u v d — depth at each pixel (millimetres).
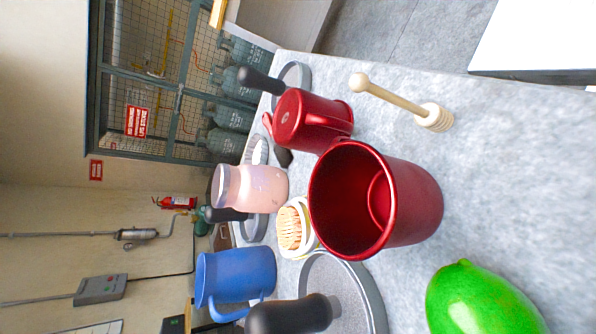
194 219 2076
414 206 138
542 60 207
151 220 2349
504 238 134
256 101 2354
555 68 199
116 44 1957
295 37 1512
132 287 1709
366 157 189
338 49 1607
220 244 1927
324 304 207
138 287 1725
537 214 124
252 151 561
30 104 1915
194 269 1997
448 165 168
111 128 2251
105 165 2395
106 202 2342
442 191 169
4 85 1796
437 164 175
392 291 190
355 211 213
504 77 246
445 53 932
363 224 206
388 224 120
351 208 212
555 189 120
